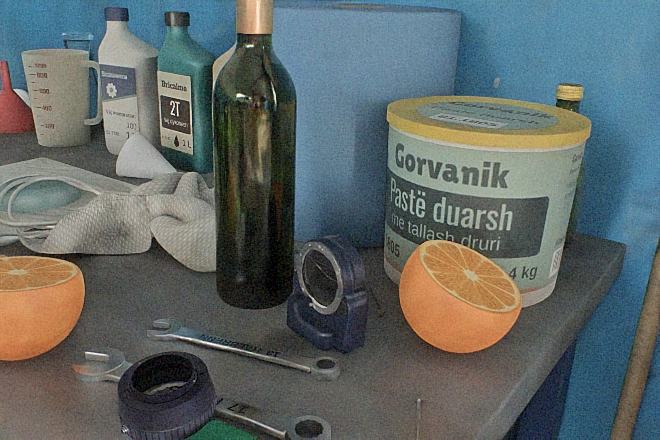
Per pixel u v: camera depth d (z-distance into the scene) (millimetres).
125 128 1056
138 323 570
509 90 828
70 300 491
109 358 504
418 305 508
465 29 840
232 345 531
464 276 524
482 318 492
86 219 704
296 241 761
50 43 1372
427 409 470
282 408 465
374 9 703
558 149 568
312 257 548
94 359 513
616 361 840
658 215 764
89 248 697
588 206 809
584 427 891
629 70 741
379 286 657
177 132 998
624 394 748
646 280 791
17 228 765
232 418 445
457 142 561
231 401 458
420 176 596
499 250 591
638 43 728
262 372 507
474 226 584
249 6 525
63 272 511
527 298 621
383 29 664
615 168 778
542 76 799
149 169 943
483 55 835
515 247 591
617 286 814
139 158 936
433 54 700
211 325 572
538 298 630
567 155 578
